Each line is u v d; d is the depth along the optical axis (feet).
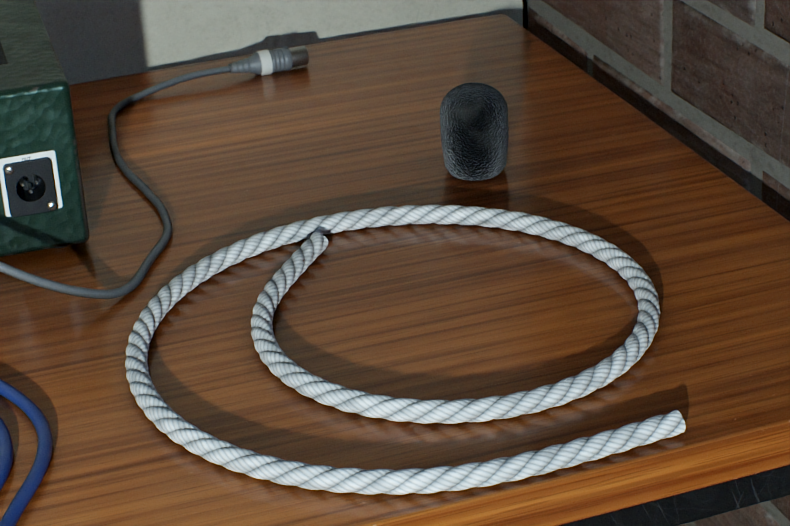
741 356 2.628
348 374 2.640
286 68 3.859
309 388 2.556
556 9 4.085
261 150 3.461
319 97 3.712
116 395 2.615
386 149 3.433
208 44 4.023
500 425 2.486
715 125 3.445
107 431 2.522
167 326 2.807
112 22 3.922
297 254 2.943
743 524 3.646
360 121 3.575
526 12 6.858
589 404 2.526
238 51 4.055
